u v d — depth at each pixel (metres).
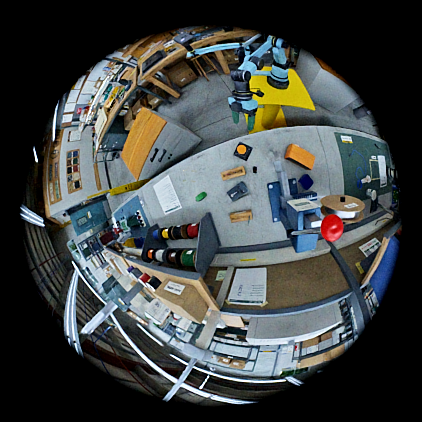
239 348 2.341
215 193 0.673
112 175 2.598
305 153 0.332
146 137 0.800
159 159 1.058
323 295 0.220
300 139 0.362
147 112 0.676
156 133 0.751
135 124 0.776
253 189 0.581
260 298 0.400
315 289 0.278
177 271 0.382
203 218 0.662
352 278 0.141
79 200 1.673
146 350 1.708
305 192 0.446
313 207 0.235
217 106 1.056
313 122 0.647
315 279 0.324
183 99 1.112
